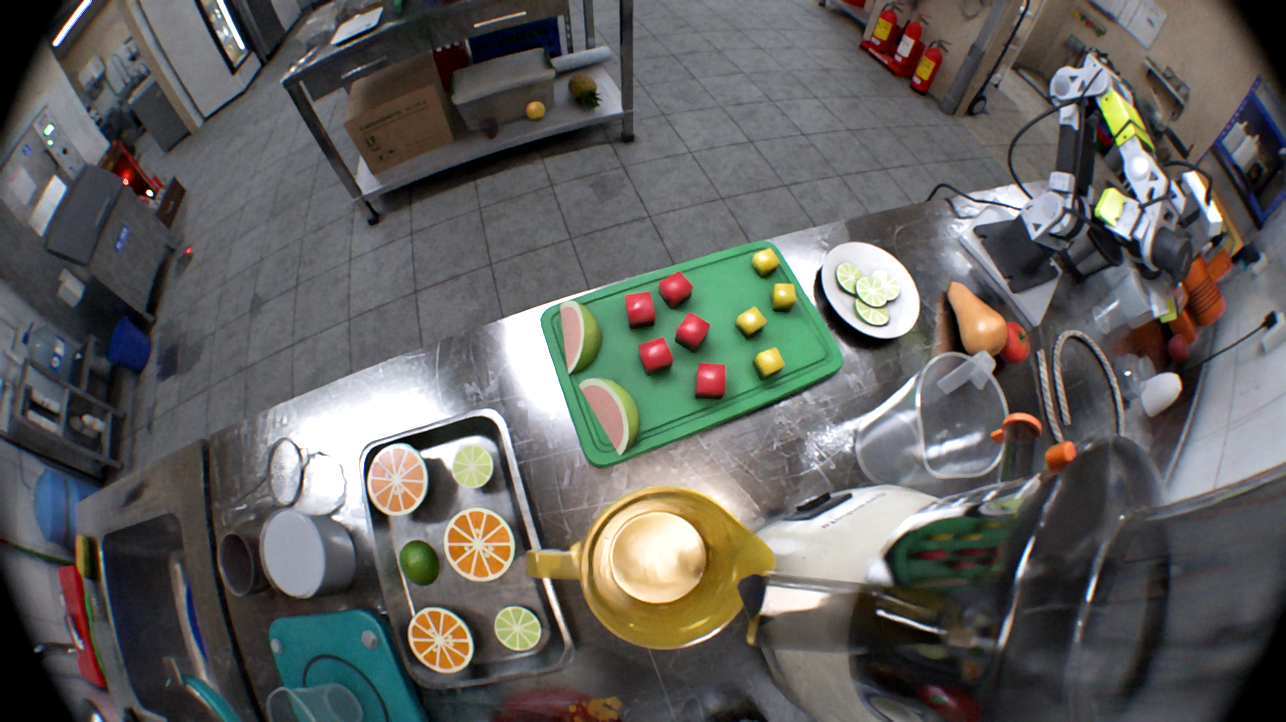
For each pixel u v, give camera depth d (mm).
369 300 1403
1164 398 395
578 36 2223
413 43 986
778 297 461
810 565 248
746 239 1539
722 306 481
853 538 239
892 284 503
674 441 422
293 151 1837
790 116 1892
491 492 399
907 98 2115
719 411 432
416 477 372
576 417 425
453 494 396
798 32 2392
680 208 1591
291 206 1632
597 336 447
